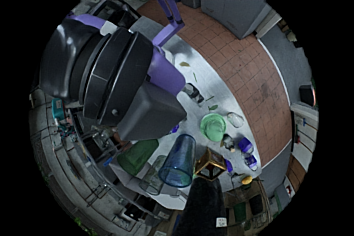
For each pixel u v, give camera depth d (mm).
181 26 188
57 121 521
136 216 924
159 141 422
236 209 553
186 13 781
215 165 262
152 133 51
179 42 281
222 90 286
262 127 903
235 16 379
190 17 798
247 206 538
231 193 999
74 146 1108
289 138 631
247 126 282
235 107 284
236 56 816
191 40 936
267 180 947
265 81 740
